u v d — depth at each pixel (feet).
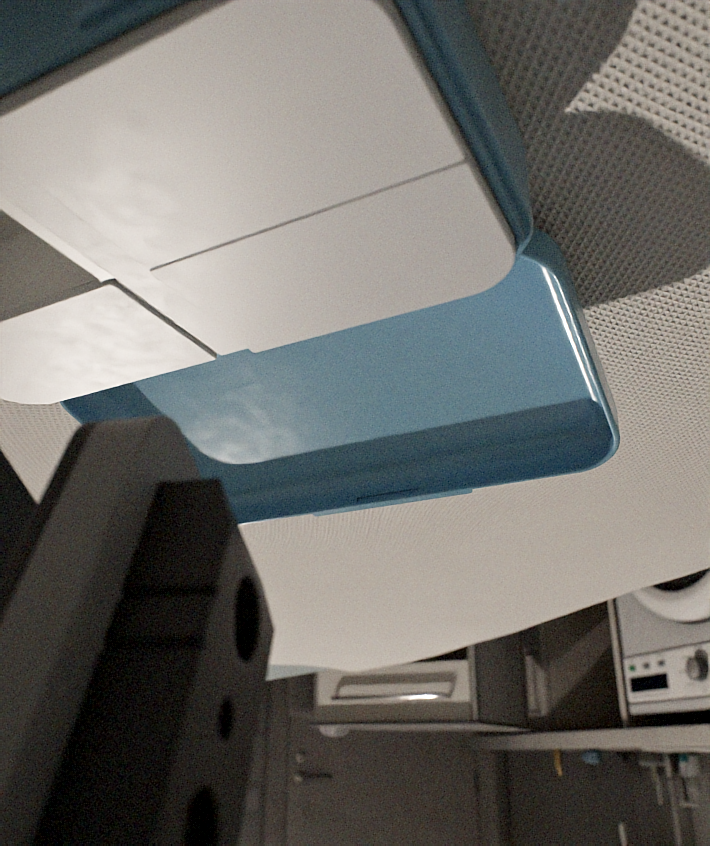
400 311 0.306
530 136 0.290
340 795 11.204
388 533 0.808
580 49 0.254
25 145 0.225
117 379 0.365
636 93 0.271
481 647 6.077
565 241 0.348
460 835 11.412
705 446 0.574
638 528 0.780
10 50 0.216
